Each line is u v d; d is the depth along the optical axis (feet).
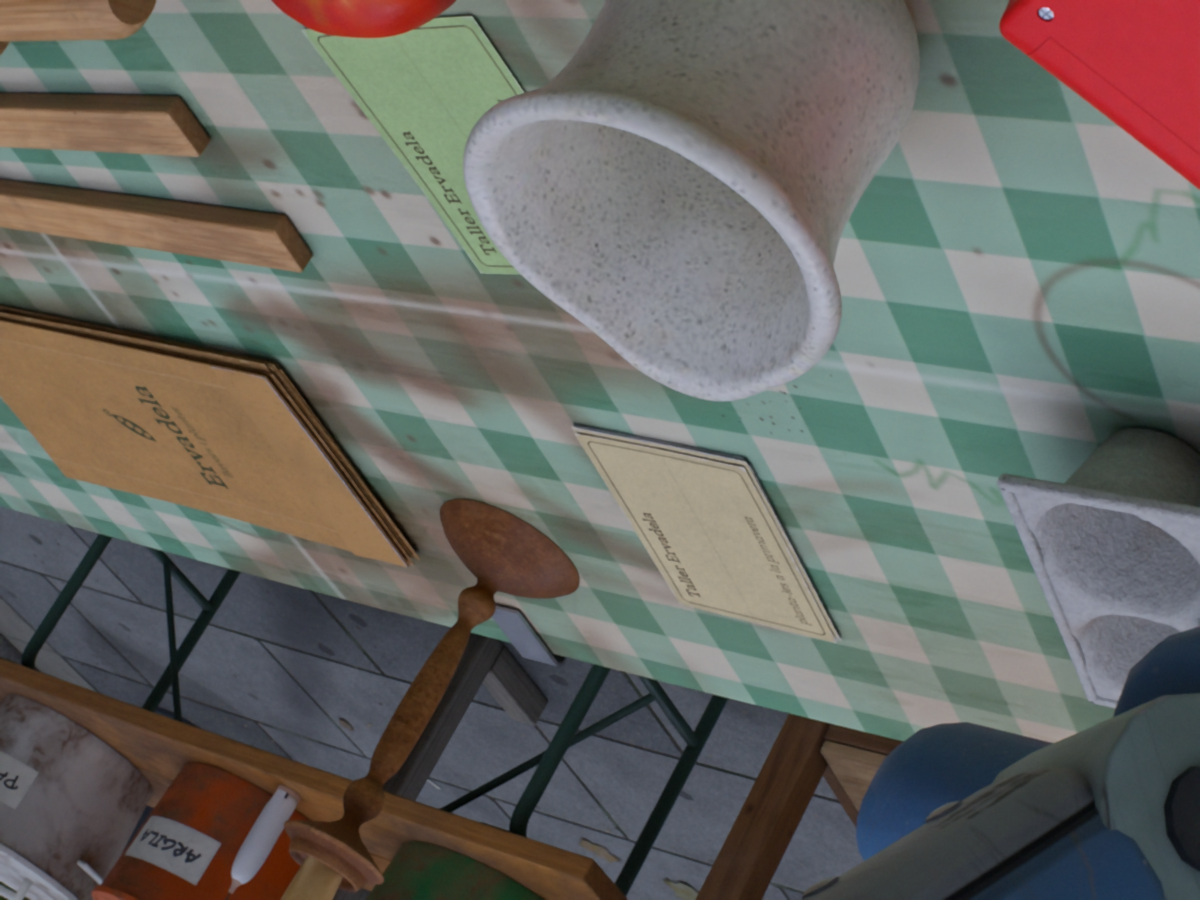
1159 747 0.359
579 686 9.941
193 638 9.903
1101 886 0.344
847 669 2.438
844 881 0.347
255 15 1.888
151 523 3.215
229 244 2.233
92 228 2.367
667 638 2.614
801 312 1.406
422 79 1.844
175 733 8.259
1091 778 0.357
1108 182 1.524
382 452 2.562
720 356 1.497
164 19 1.968
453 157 1.927
